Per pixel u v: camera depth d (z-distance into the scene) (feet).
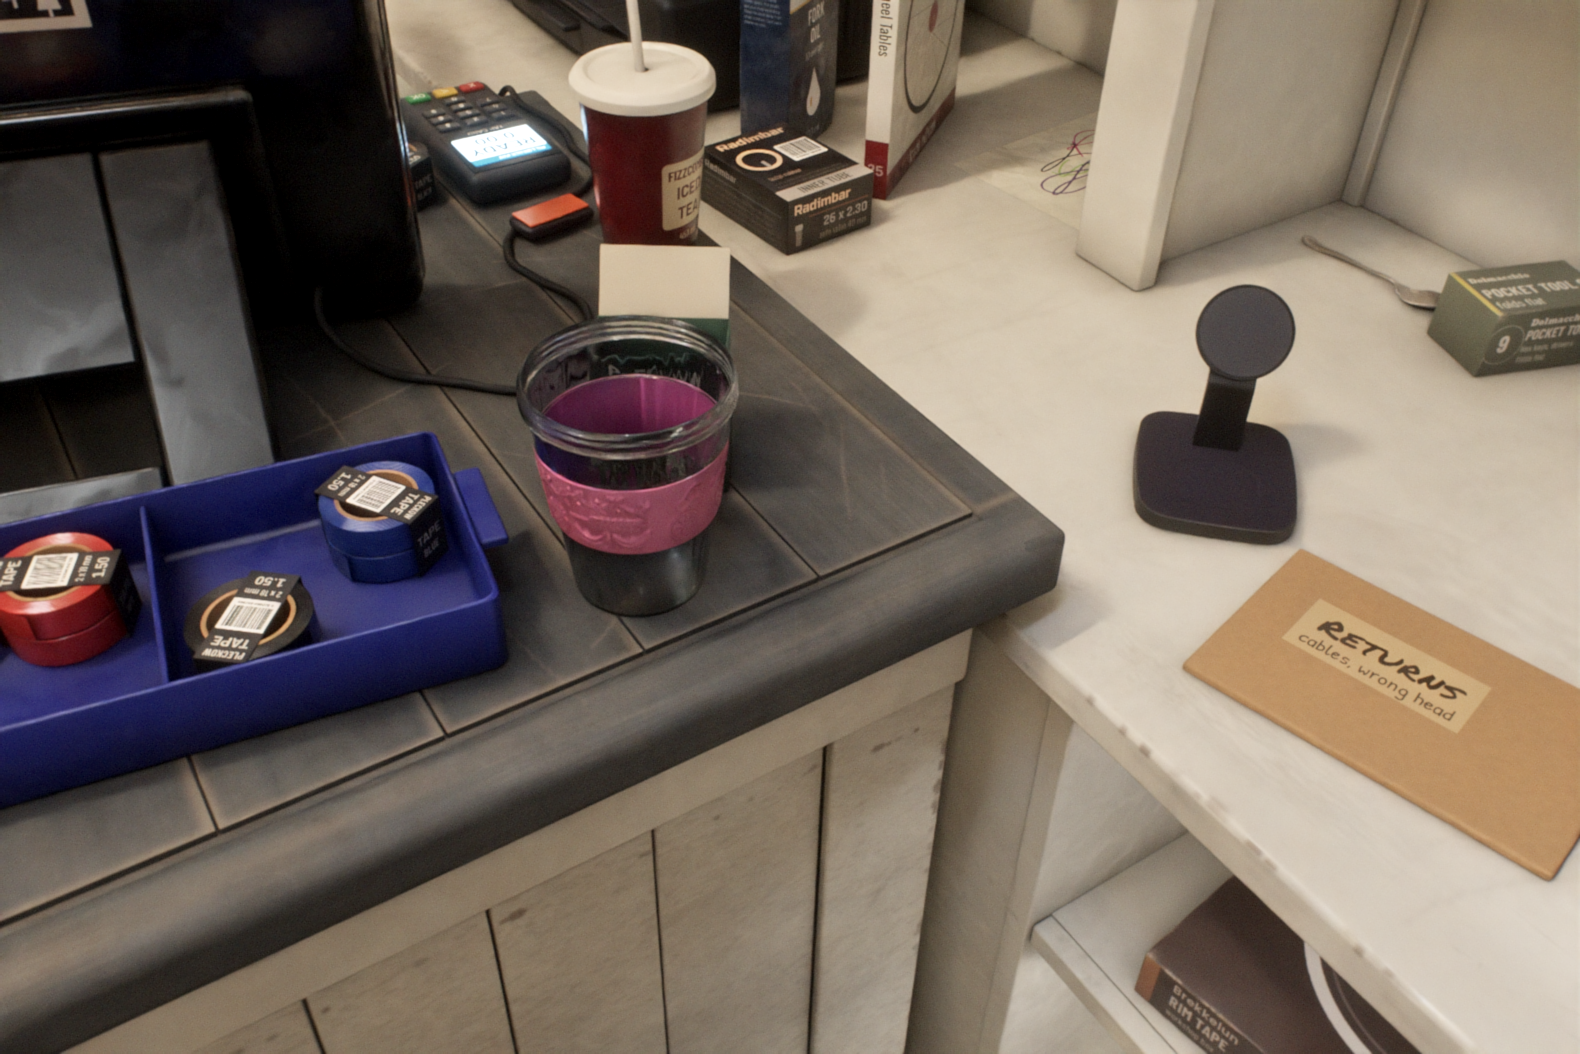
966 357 3.261
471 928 2.348
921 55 3.834
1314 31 3.441
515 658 2.192
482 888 2.217
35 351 2.347
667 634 2.238
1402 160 3.746
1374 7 3.518
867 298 3.457
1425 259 3.667
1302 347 3.324
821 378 2.826
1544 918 2.106
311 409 2.693
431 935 2.212
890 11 3.528
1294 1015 2.829
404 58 4.576
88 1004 1.772
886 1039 3.501
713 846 2.615
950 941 3.547
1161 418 3.024
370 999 2.304
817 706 2.451
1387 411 3.127
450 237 3.223
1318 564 2.691
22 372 2.342
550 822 2.089
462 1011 2.468
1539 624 2.603
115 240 2.383
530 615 2.267
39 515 2.352
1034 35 4.795
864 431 2.675
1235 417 2.886
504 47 4.653
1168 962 2.917
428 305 2.993
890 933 3.176
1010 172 4.009
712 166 3.722
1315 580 2.655
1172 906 3.195
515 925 2.409
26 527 2.195
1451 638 2.541
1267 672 2.465
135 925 1.807
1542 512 2.860
